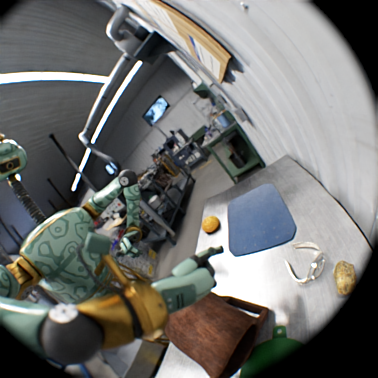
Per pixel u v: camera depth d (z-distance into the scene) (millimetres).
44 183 5519
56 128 3670
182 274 127
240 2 95
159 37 877
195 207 2448
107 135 7808
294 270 151
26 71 1479
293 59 112
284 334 70
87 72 2876
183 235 1984
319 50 59
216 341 84
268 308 131
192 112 5793
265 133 604
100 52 2583
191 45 444
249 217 354
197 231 1820
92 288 276
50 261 225
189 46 485
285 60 128
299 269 144
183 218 2438
